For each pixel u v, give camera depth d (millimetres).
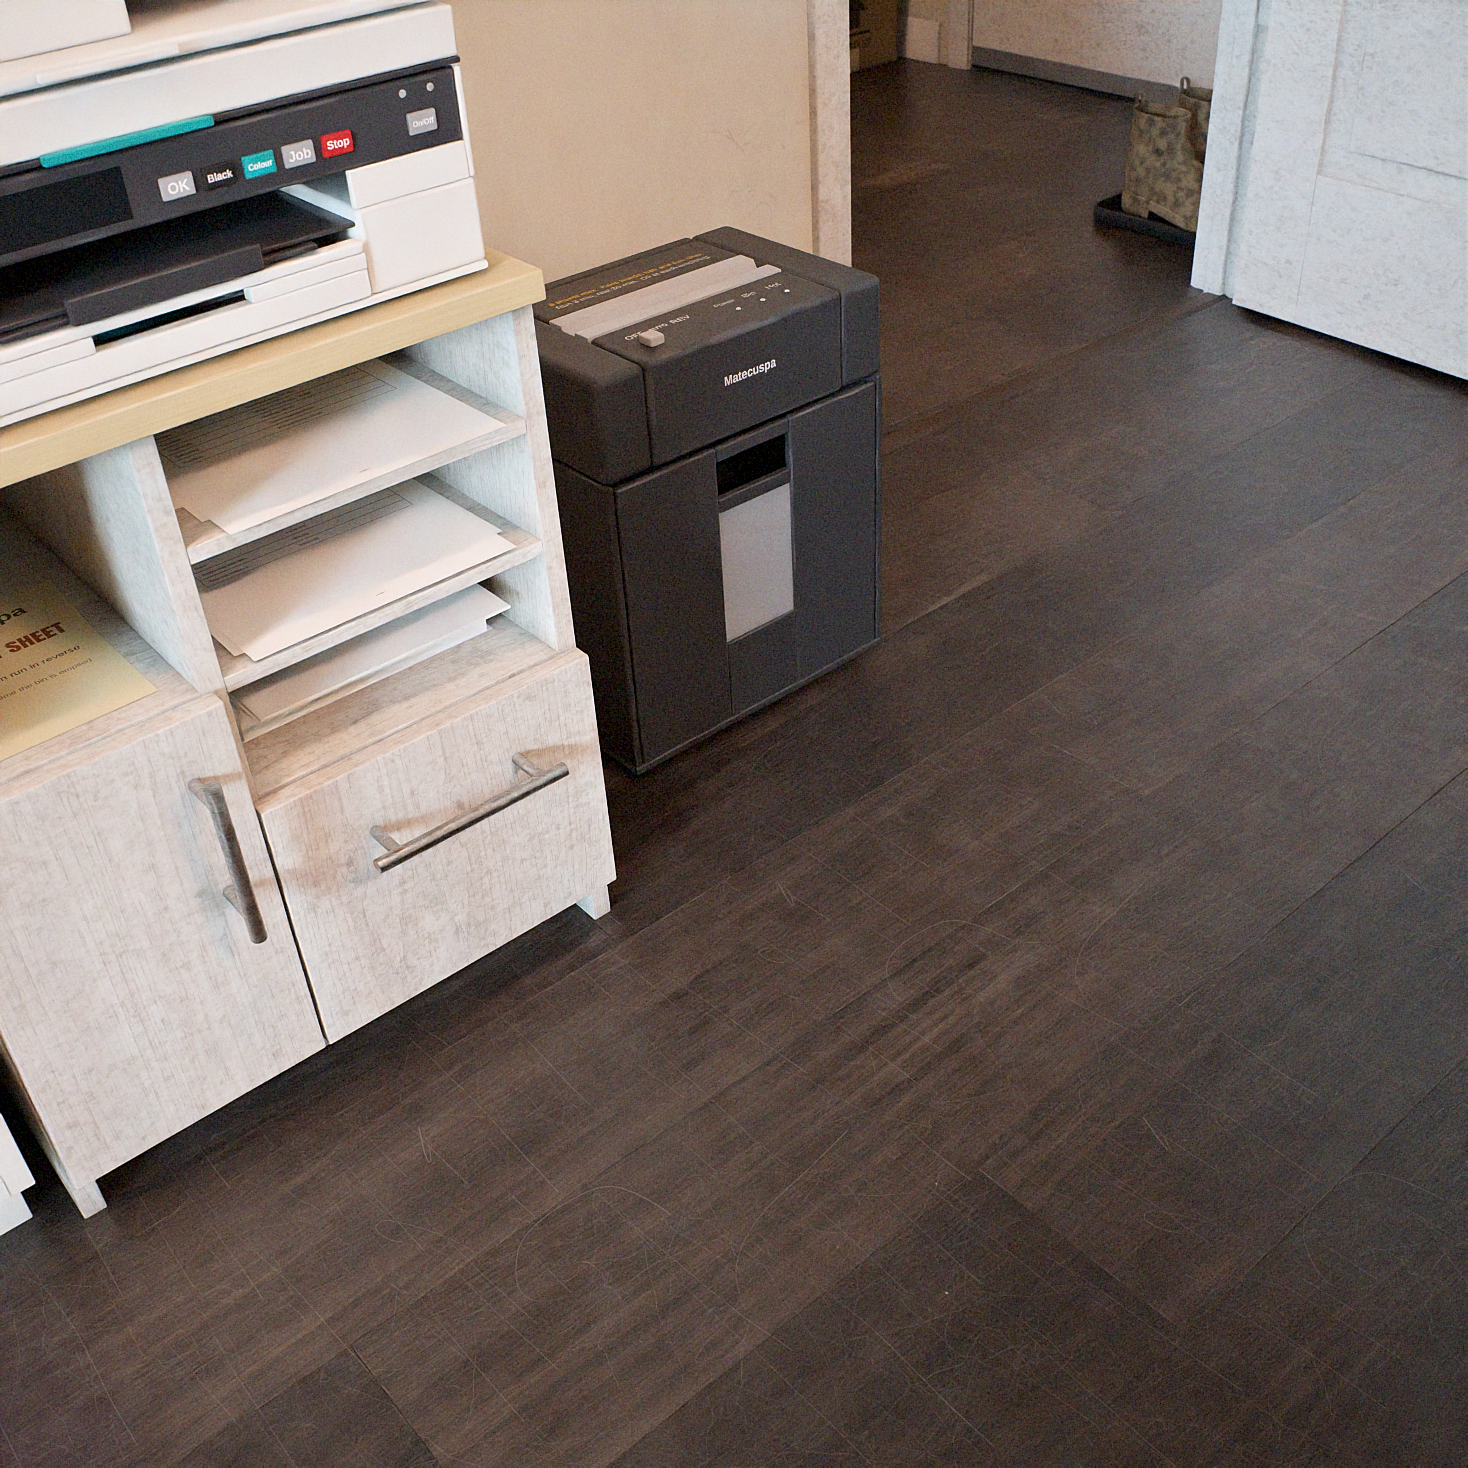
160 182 883
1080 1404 1017
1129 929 1370
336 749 1153
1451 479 1996
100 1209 1181
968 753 1585
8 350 867
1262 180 2335
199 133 888
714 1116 1228
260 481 1064
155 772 1027
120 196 874
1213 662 1692
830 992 1329
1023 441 2141
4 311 886
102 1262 1145
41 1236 1166
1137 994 1308
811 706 1665
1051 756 1574
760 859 1473
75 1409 1049
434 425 1121
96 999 1073
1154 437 2131
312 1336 1087
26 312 882
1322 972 1316
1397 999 1287
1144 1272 1094
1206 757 1560
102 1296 1121
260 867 1118
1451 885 1392
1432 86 2072
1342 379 2252
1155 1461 983
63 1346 1089
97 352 901
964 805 1519
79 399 909
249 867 1111
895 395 2281
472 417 1128
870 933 1384
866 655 1738
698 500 1453
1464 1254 1089
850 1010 1311
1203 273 2538
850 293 1467
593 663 1533
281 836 1118
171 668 1072
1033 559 1886
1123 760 1563
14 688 1061
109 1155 1139
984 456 2110
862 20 3741
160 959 1094
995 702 1654
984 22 3676
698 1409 1029
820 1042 1284
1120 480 2036
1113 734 1598
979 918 1392
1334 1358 1032
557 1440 1017
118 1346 1087
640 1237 1141
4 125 818
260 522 1016
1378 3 2083
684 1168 1189
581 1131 1223
